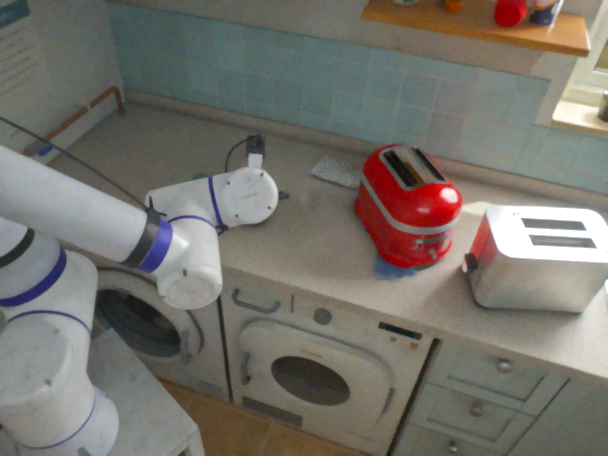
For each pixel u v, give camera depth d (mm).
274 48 1468
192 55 1579
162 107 1751
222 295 1408
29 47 1324
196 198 853
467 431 1400
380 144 1557
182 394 1923
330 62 1437
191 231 790
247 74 1557
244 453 1768
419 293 1182
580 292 1093
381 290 1184
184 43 1560
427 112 1437
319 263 1241
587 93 1375
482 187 1498
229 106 1662
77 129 1591
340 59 1421
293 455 1770
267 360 1472
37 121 1422
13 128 1347
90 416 930
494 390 1234
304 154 1586
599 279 1061
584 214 1131
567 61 1229
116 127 1658
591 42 1322
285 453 1774
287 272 1214
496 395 1233
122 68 1708
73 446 915
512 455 1389
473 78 1329
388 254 1233
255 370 1539
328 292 1173
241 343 1461
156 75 1679
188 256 749
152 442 1008
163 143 1600
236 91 1613
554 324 1130
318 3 1344
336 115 1546
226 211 853
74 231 667
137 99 1766
